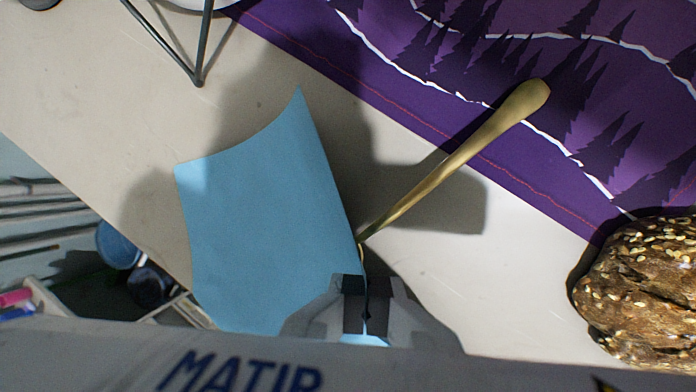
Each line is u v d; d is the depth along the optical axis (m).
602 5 0.143
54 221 1.013
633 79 0.143
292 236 0.177
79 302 1.221
